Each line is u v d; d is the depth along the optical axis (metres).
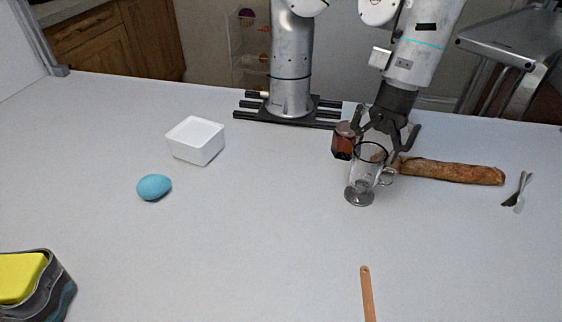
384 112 0.650
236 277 0.607
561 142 0.954
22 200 0.740
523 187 0.791
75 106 1.048
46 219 0.700
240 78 2.659
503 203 0.762
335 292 0.588
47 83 1.161
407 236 0.686
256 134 0.953
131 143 0.908
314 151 0.898
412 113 1.059
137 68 2.083
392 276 0.615
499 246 0.672
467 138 0.960
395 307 0.570
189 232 0.682
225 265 0.625
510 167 0.864
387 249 0.660
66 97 1.090
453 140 0.951
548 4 3.366
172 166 0.838
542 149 0.927
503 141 0.952
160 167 0.834
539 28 1.398
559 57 1.667
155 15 2.178
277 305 0.568
